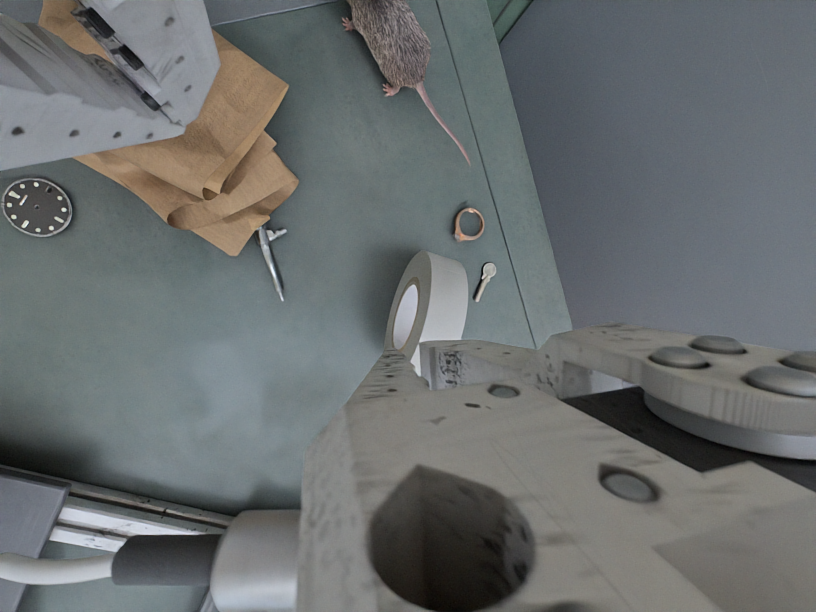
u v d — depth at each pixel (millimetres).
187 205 170
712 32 232
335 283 215
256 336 207
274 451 216
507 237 239
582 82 332
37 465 187
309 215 207
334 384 221
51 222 175
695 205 281
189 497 207
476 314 240
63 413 187
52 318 182
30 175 173
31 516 166
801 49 199
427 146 220
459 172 226
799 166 218
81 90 61
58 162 176
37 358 182
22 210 171
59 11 146
